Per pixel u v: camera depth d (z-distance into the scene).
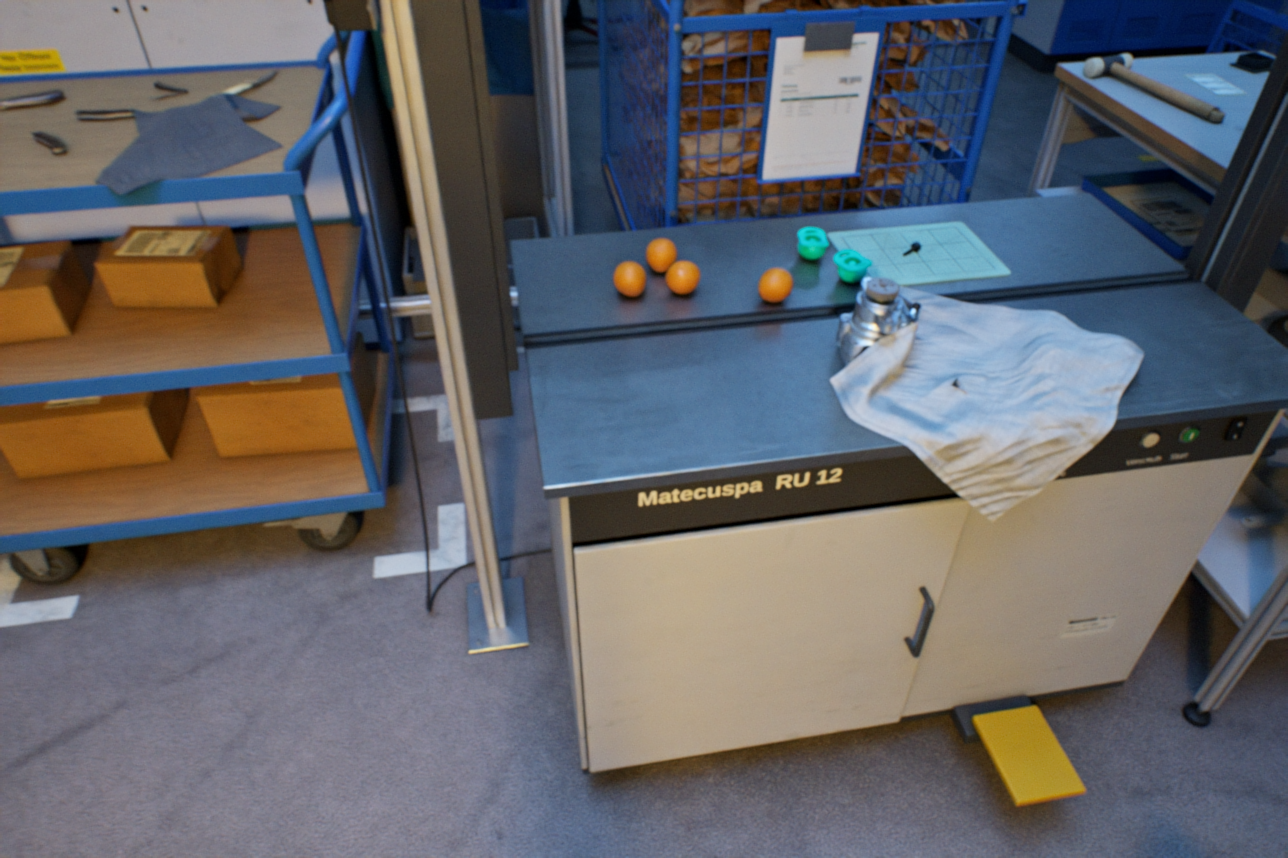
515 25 2.635
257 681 1.761
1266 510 1.717
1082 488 1.261
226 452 1.955
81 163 1.465
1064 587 1.411
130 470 1.933
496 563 1.729
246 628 1.859
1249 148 1.277
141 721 1.693
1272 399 1.153
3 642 1.831
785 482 1.146
